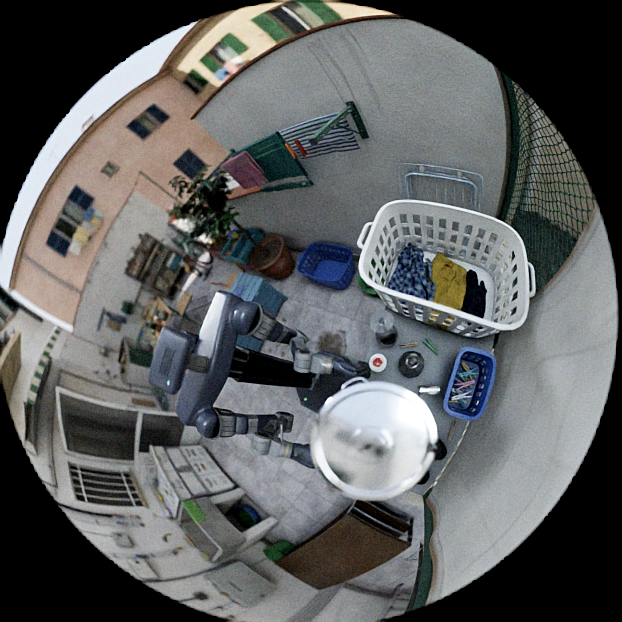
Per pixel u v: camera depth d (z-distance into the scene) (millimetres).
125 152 2870
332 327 1891
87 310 2476
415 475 250
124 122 1965
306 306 2121
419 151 616
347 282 1976
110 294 2957
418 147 597
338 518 1021
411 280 715
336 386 1424
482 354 432
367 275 602
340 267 2081
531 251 783
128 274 3183
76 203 2171
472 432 452
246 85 486
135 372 2839
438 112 351
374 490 280
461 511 209
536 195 590
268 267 2065
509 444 216
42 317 1273
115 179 3140
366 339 1691
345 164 937
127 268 3105
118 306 3200
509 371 398
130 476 1070
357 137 712
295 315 2149
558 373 122
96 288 2600
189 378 610
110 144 2129
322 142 741
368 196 1118
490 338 506
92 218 2883
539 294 285
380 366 655
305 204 1504
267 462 1674
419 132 512
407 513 897
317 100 550
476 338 538
